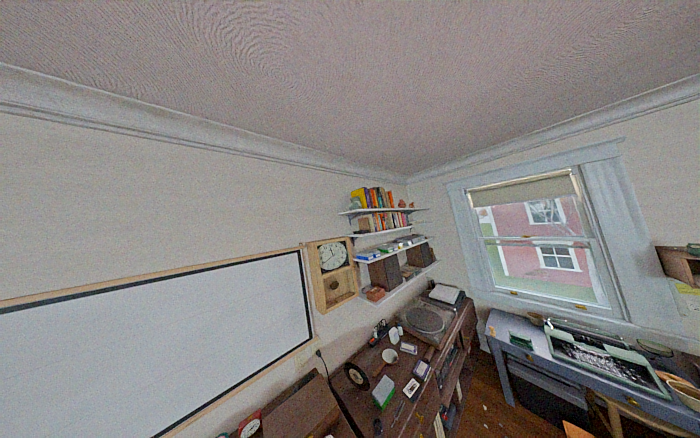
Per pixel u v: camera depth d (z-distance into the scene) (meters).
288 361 0.773
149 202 0.578
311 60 0.461
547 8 0.396
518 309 1.269
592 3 0.396
